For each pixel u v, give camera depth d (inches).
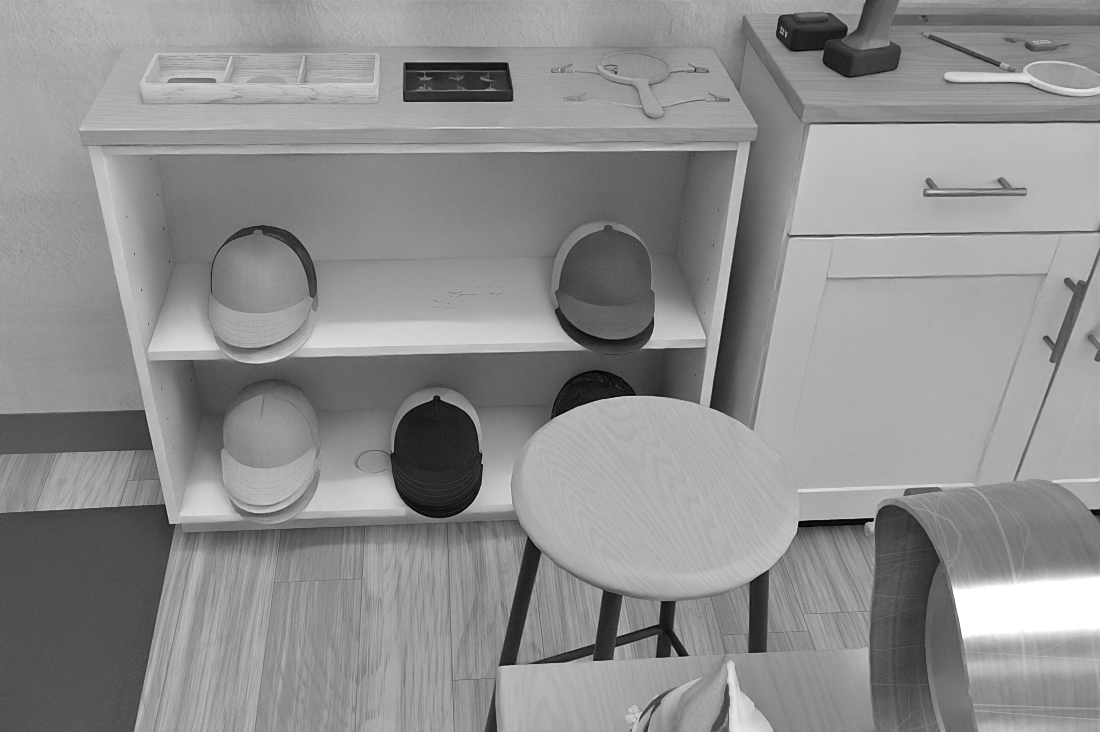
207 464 82.29
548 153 76.67
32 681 70.70
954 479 80.01
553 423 53.22
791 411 74.51
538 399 89.00
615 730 27.04
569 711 27.43
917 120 62.72
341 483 81.18
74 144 74.00
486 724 65.43
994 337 72.83
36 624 74.32
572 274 72.60
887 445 77.51
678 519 48.41
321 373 85.62
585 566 46.33
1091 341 72.69
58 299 80.66
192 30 70.37
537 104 65.52
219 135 61.62
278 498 75.99
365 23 71.10
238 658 73.19
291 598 77.42
